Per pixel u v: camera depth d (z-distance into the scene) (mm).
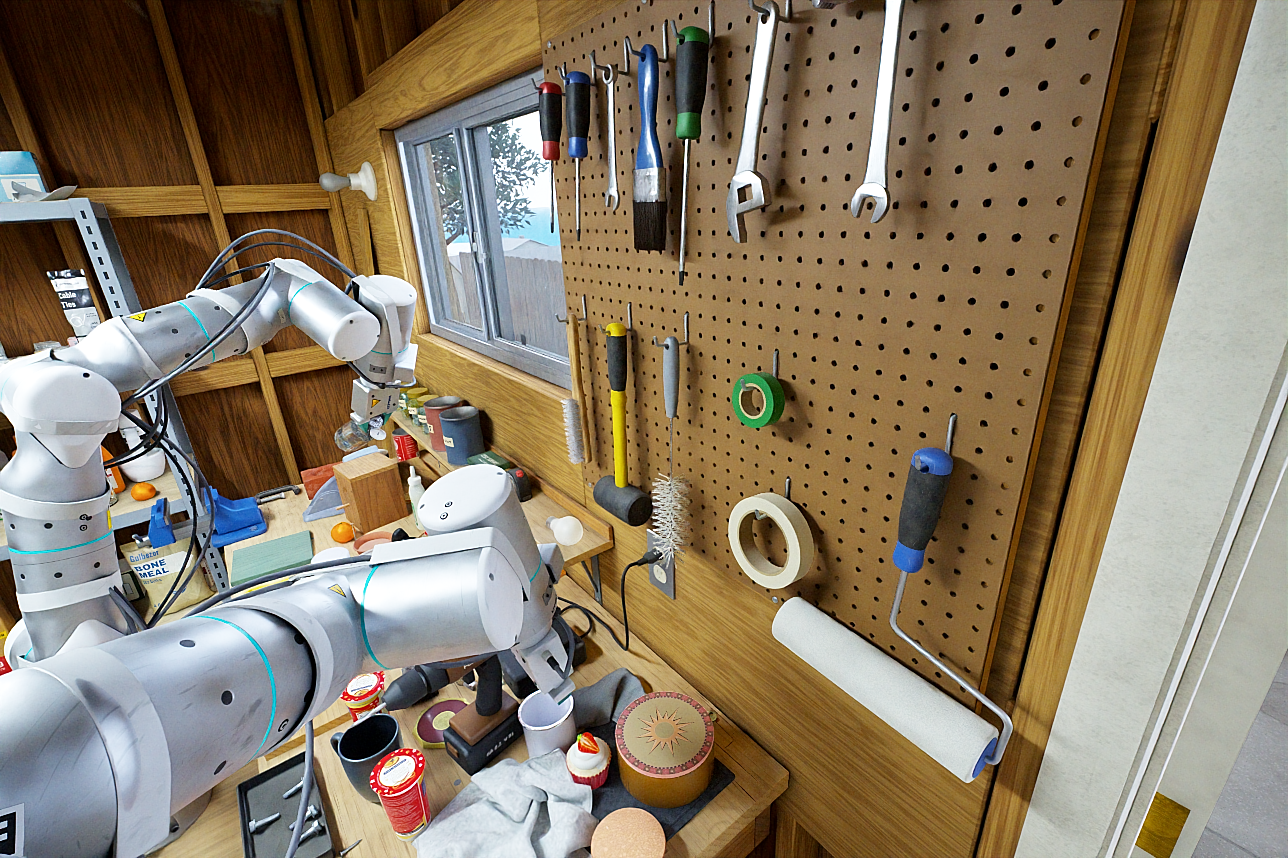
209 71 1948
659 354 832
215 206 1982
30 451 731
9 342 1828
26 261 1805
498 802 820
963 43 434
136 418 875
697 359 769
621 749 847
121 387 852
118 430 2050
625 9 706
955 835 664
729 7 588
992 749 541
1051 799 544
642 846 758
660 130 712
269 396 2230
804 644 648
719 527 826
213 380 2109
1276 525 497
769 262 632
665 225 704
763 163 605
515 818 817
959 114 448
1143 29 372
